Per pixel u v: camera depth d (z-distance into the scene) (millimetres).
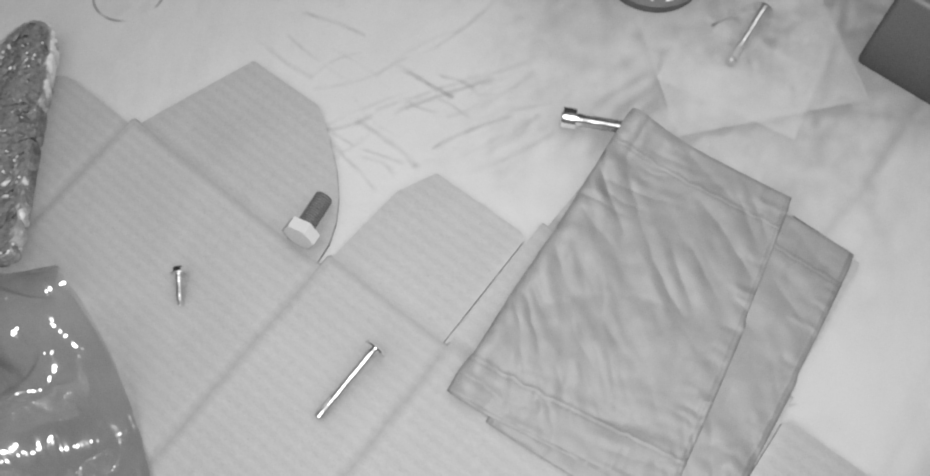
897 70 534
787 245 499
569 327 483
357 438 468
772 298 487
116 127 554
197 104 558
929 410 462
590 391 468
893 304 487
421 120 549
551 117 546
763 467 452
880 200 514
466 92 556
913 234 504
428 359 484
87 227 526
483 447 463
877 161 524
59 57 583
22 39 574
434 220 518
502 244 510
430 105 553
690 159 521
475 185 529
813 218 511
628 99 549
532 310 486
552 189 526
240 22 587
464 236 513
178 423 475
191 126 552
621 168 516
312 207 510
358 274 506
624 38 568
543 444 460
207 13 591
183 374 486
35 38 569
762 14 562
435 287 501
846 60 555
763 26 568
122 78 573
